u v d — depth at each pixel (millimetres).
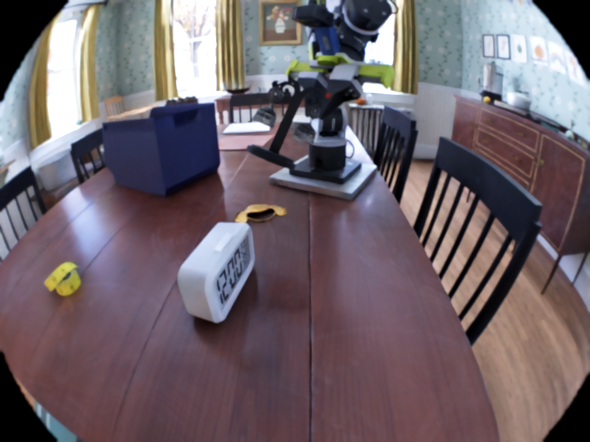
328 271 419
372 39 409
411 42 2553
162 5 2297
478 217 2098
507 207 396
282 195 645
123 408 214
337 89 375
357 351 297
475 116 1984
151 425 205
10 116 1133
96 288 371
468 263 508
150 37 2634
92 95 2300
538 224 319
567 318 1047
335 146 654
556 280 1347
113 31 2427
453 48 2645
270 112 394
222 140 1092
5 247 1311
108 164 740
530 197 334
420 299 361
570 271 1328
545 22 886
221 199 634
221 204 612
